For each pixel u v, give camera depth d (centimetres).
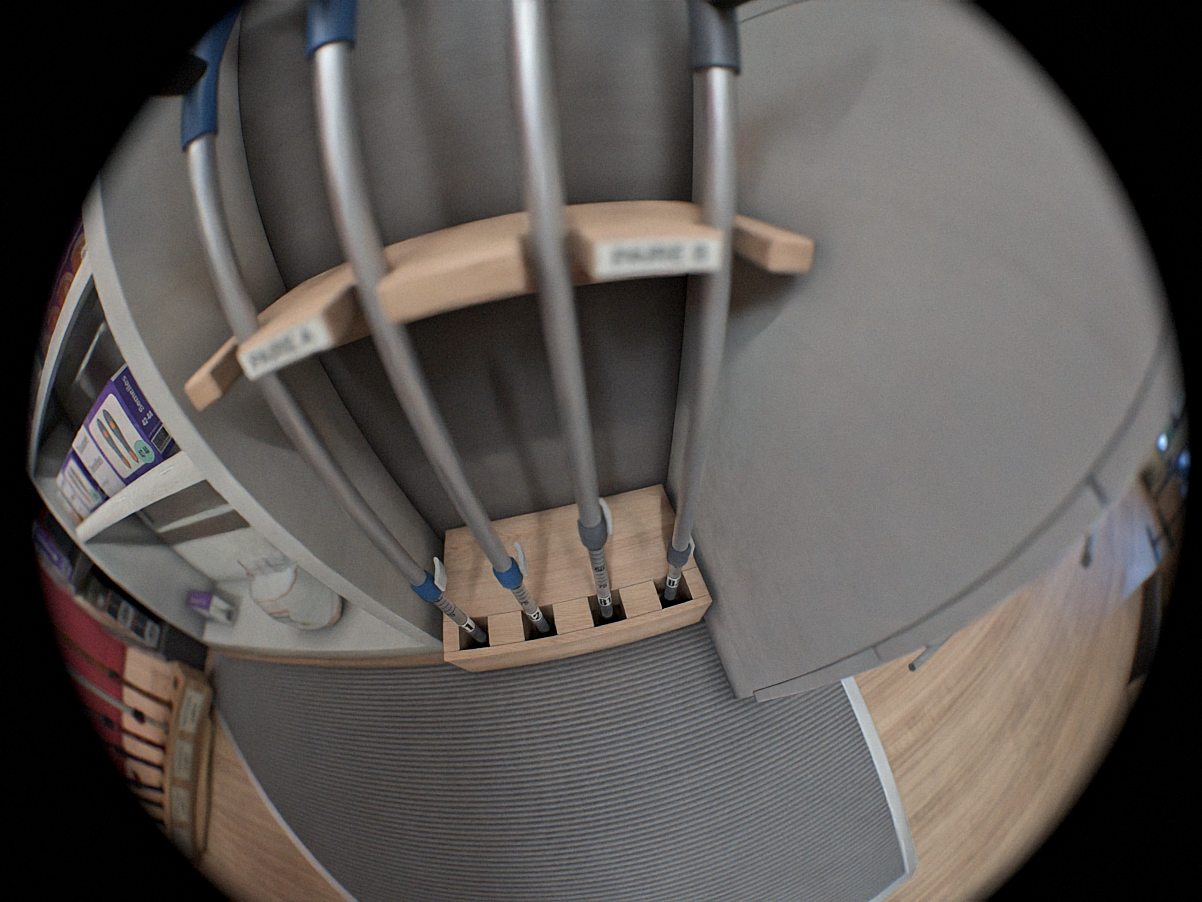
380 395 38.1
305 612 43.3
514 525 60.8
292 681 44.0
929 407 12.9
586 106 21.6
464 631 49.1
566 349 20.9
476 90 18.0
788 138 15.1
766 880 21.4
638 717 46.2
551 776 39.2
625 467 60.3
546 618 54.8
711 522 47.5
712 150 14.3
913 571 14.9
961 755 24.9
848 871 17.4
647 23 14.9
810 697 44.4
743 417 33.5
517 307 35.8
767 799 33.0
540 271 17.5
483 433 47.2
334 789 30.0
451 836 29.2
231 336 16.8
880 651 17.4
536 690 49.8
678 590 57.6
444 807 33.1
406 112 17.3
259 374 12.9
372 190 21.7
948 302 10.0
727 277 19.9
